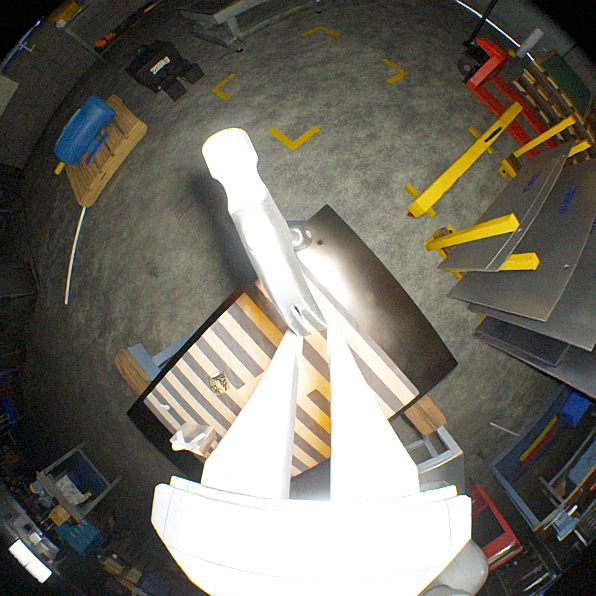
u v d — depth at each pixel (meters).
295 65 1.054
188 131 1.172
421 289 1.142
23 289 1.275
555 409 0.895
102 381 1.441
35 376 1.654
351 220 1.144
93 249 1.328
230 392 0.605
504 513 1.223
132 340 1.353
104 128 1.091
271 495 0.075
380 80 1.015
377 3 0.858
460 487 0.552
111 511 1.778
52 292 1.439
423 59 0.940
